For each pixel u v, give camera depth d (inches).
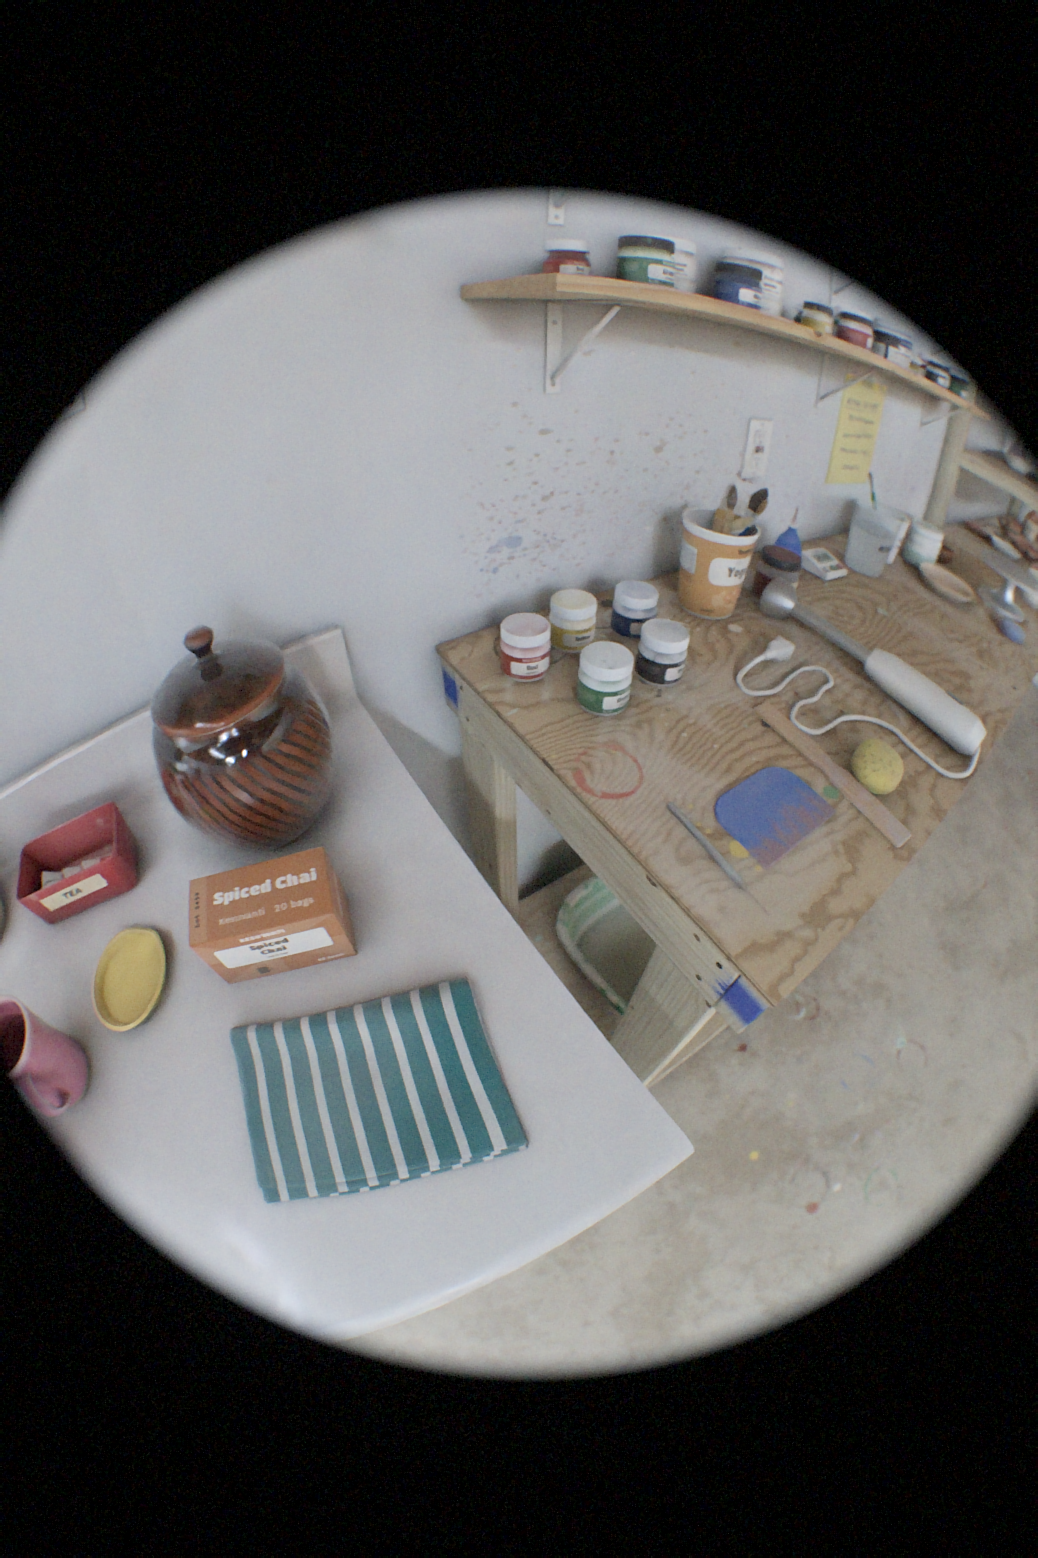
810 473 35.97
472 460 22.41
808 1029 47.49
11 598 13.50
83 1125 11.78
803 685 26.61
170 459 14.87
